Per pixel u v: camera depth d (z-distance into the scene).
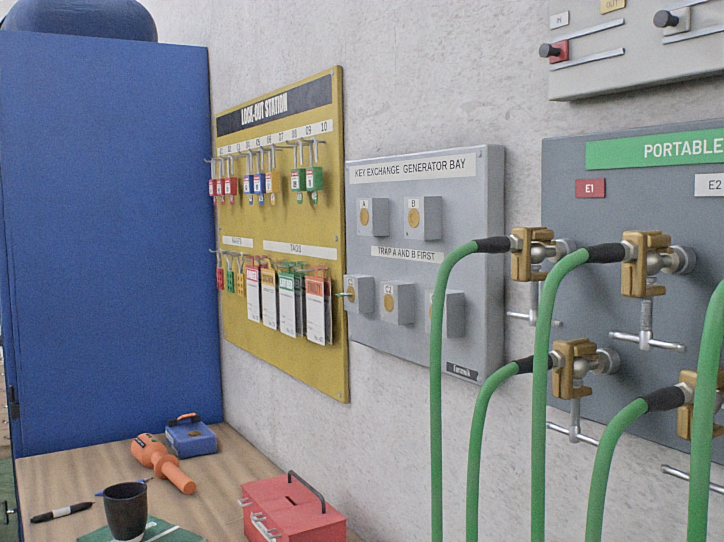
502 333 0.883
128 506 1.221
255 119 1.582
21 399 1.739
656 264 0.592
